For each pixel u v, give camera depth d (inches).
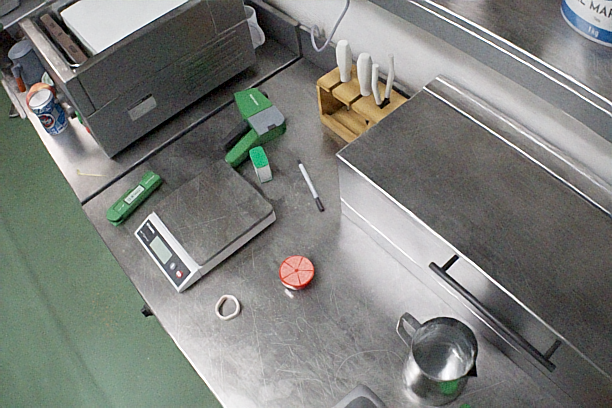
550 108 32.38
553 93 16.97
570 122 31.64
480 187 32.55
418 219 31.69
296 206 42.49
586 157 32.22
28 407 68.26
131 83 43.70
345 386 33.46
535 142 34.14
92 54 45.48
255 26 52.25
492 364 33.11
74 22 46.12
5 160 99.58
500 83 34.82
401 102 41.23
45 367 71.97
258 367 34.85
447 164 33.91
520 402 31.32
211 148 47.29
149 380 69.74
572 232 29.85
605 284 27.58
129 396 68.51
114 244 42.13
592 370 25.31
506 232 30.42
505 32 17.59
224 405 33.46
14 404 68.63
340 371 34.11
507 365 32.92
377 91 39.21
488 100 36.89
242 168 45.48
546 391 31.47
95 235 85.67
